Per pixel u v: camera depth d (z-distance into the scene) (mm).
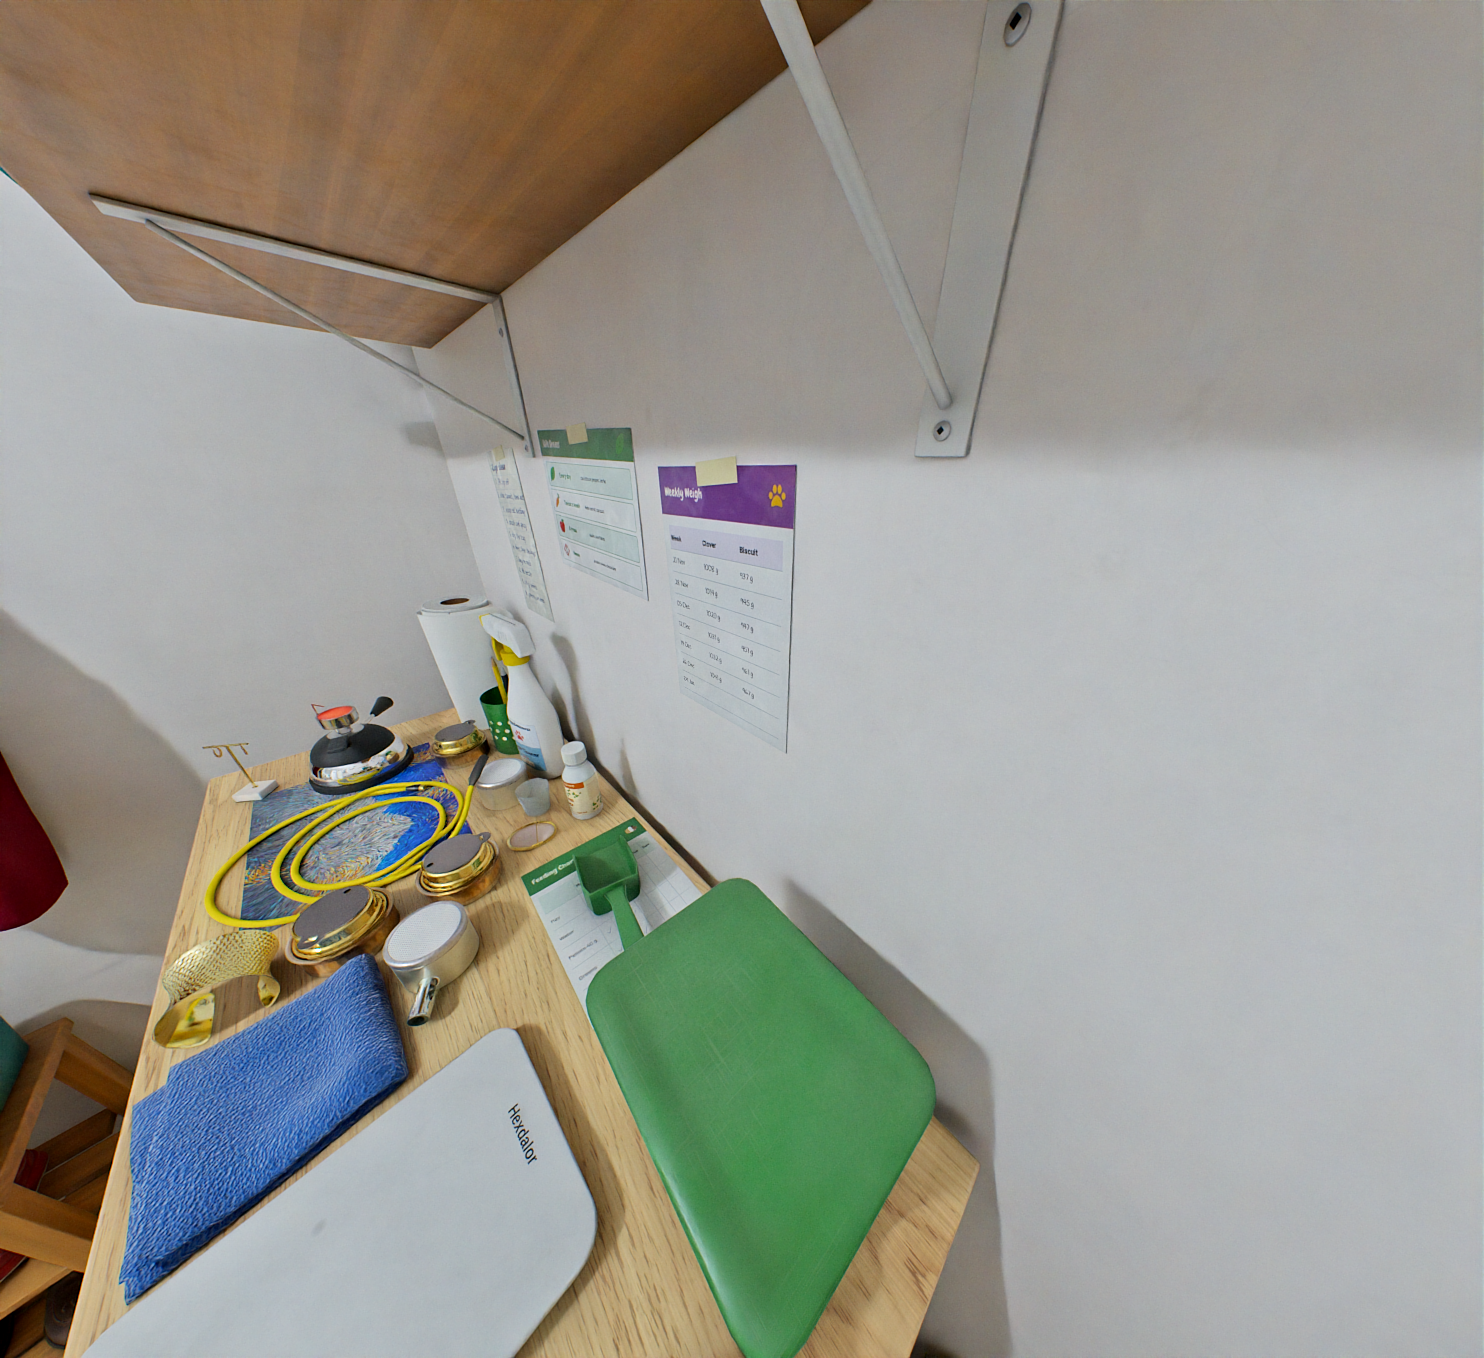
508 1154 289
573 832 566
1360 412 114
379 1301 238
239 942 383
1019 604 187
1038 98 134
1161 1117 217
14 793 592
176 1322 231
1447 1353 165
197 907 462
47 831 637
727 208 226
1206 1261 225
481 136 225
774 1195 198
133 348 554
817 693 296
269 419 649
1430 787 125
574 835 561
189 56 183
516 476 567
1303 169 109
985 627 201
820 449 233
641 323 302
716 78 188
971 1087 314
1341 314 111
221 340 597
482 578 907
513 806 607
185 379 588
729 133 212
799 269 209
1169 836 176
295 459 680
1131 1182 242
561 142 228
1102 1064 231
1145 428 143
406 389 739
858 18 162
